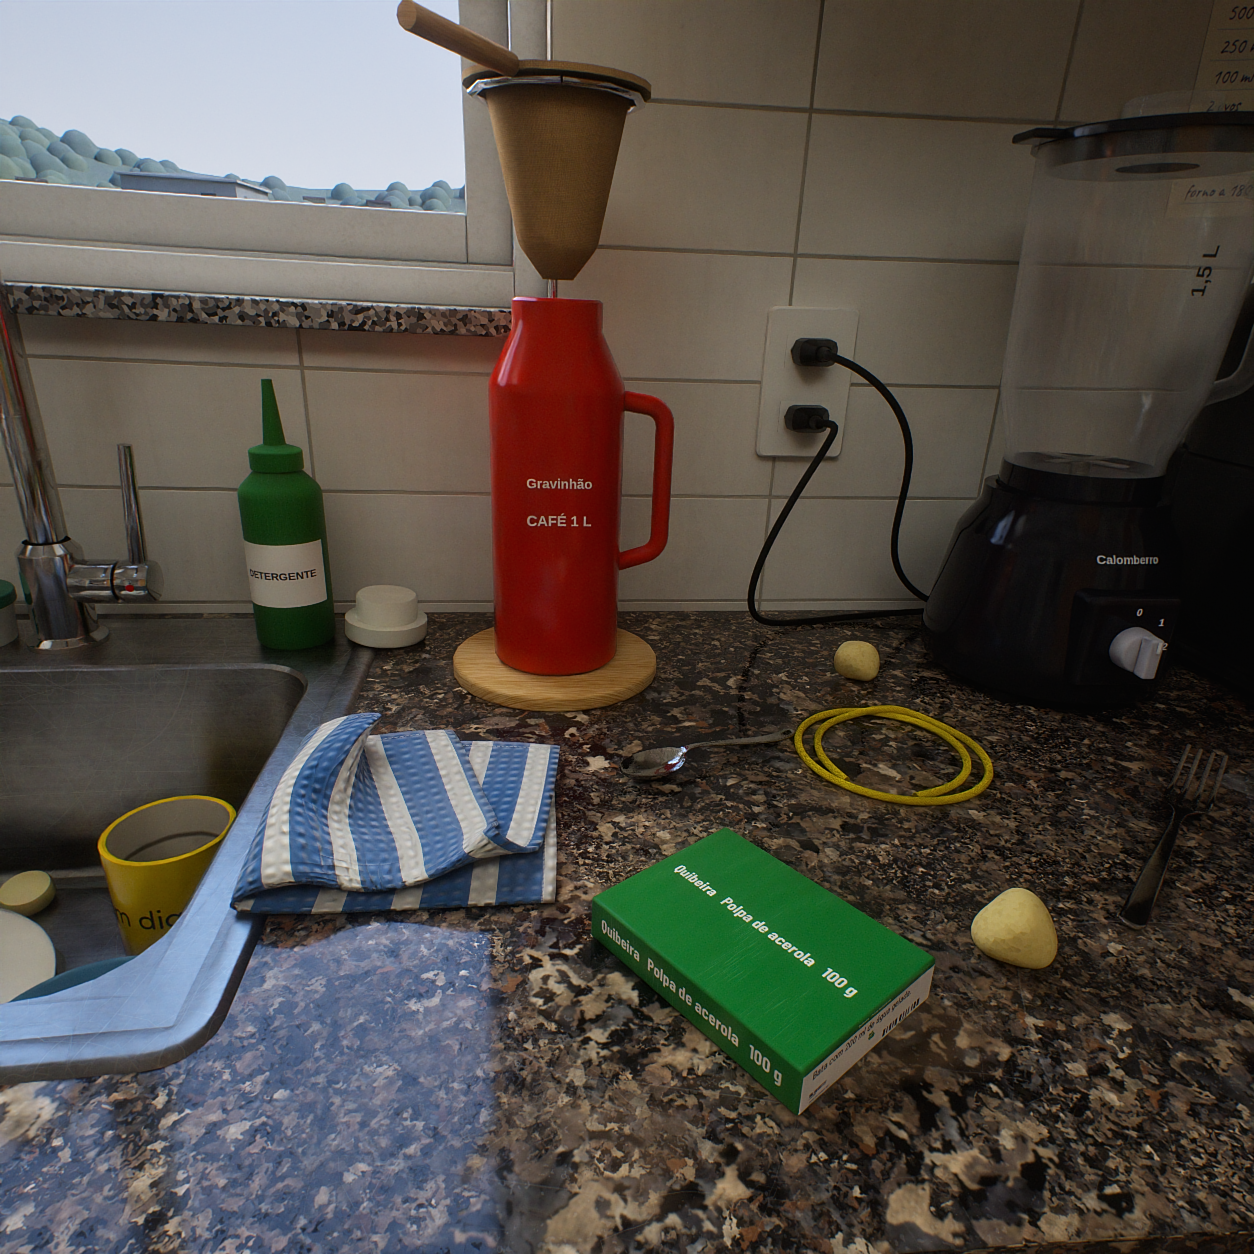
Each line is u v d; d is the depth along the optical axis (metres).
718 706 0.622
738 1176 0.292
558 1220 0.276
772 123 0.667
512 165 0.526
